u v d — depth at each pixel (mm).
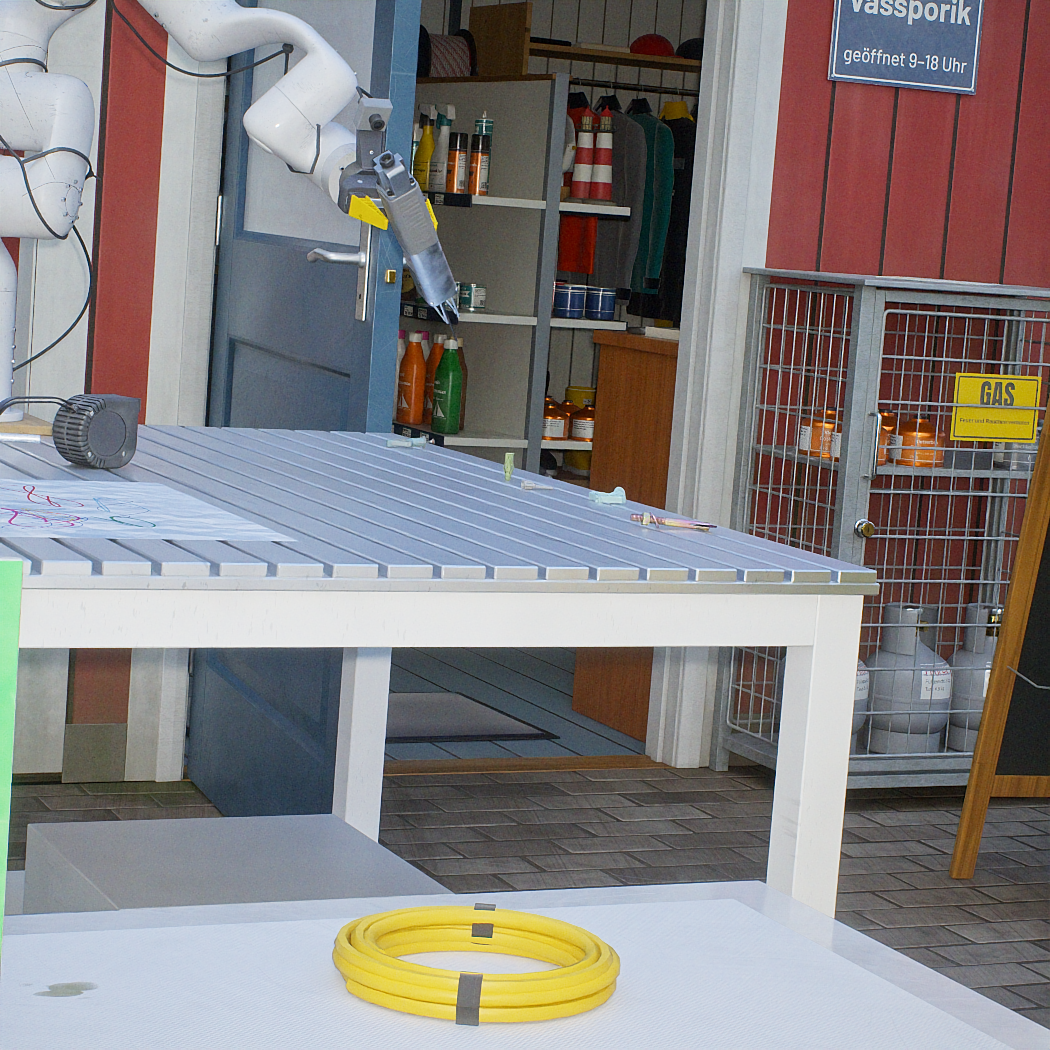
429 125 7329
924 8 5445
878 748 5355
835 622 2477
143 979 1873
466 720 5727
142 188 4803
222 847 3000
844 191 5433
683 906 2185
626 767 5405
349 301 4033
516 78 7205
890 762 5145
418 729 5591
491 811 4920
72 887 2870
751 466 5369
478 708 5876
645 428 5692
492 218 7371
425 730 5587
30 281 4748
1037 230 5650
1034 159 5622
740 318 5362
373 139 3053
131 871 2866
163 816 4692
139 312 4832
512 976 1839
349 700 3524
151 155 4802
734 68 5279
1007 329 5604
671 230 9978
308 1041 1764
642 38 10072
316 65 3086
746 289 5359
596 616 2369
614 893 2220
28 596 2145
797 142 5371
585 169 7251
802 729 2487
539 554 2410
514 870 4503
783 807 2516
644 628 2391
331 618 2260
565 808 5004
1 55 3161
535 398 7110
